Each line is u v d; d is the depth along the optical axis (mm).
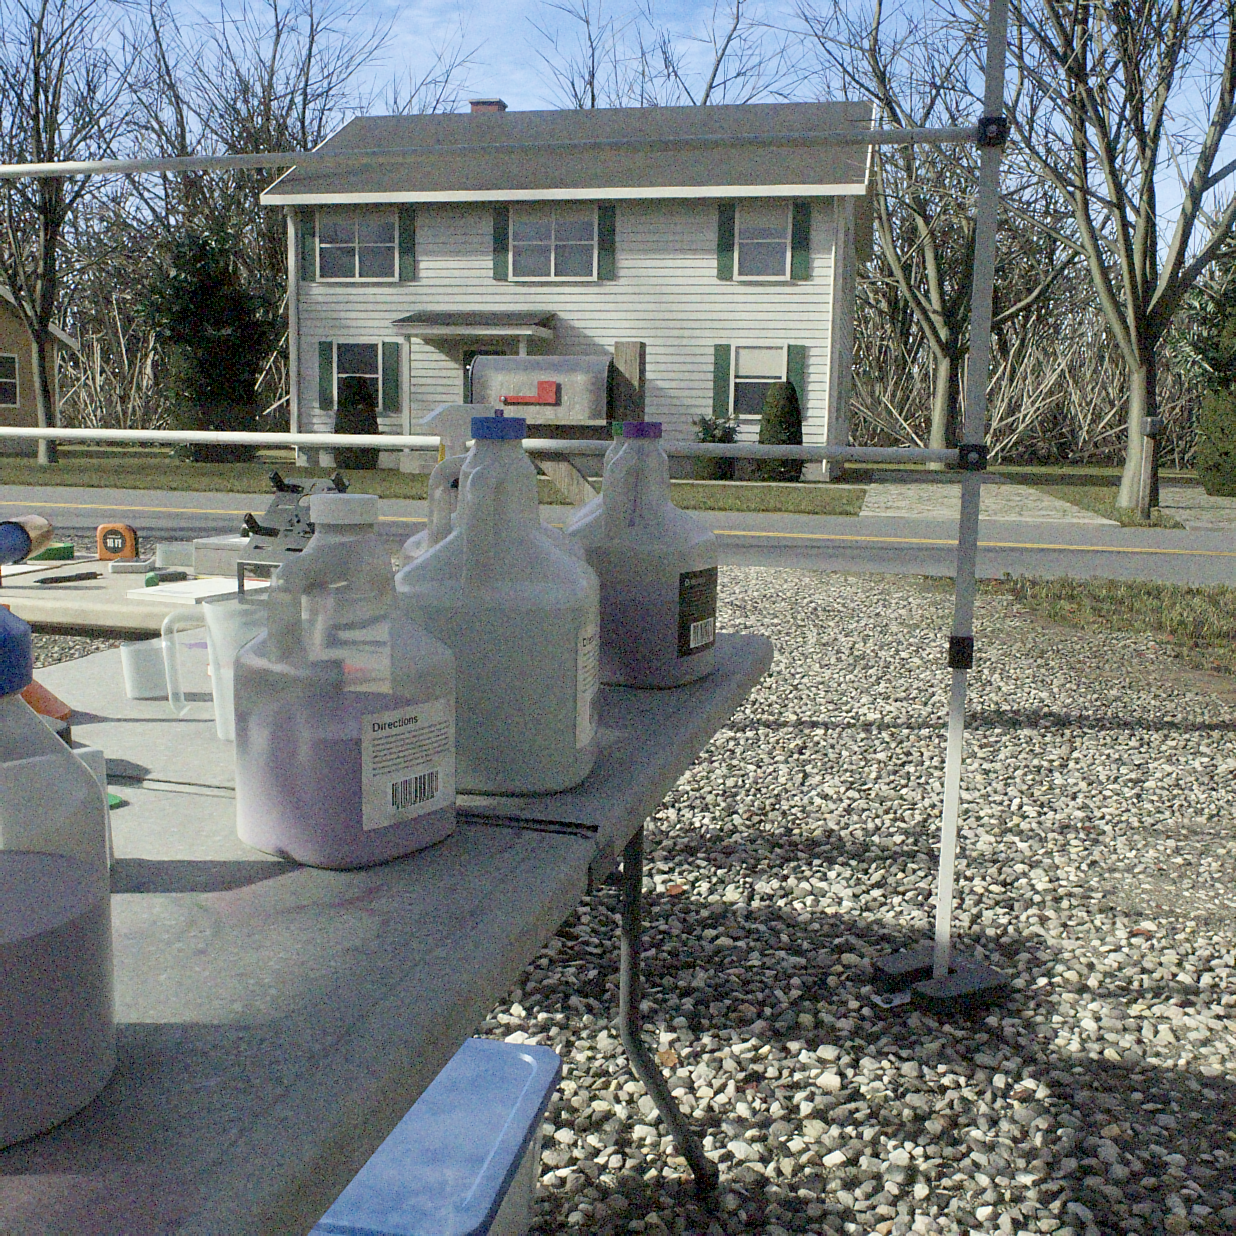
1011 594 8463
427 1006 621
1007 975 2448
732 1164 1810
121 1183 467
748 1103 1966
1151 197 17410
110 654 1509
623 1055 2110
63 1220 445
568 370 4258
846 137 2188
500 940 707
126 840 849
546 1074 1589
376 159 2417
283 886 772
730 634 1753
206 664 1399
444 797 850
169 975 644
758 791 3667
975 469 2198
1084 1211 1702
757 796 3616
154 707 1240
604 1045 2139
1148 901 2841
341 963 664
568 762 975
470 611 946
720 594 7951
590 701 1004
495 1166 1389
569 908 825
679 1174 1769
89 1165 478
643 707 1286
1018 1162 1824
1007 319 37070
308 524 1536
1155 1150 1846
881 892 2885
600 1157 1819
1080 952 2552
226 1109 520
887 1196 1726
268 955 671
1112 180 16796
